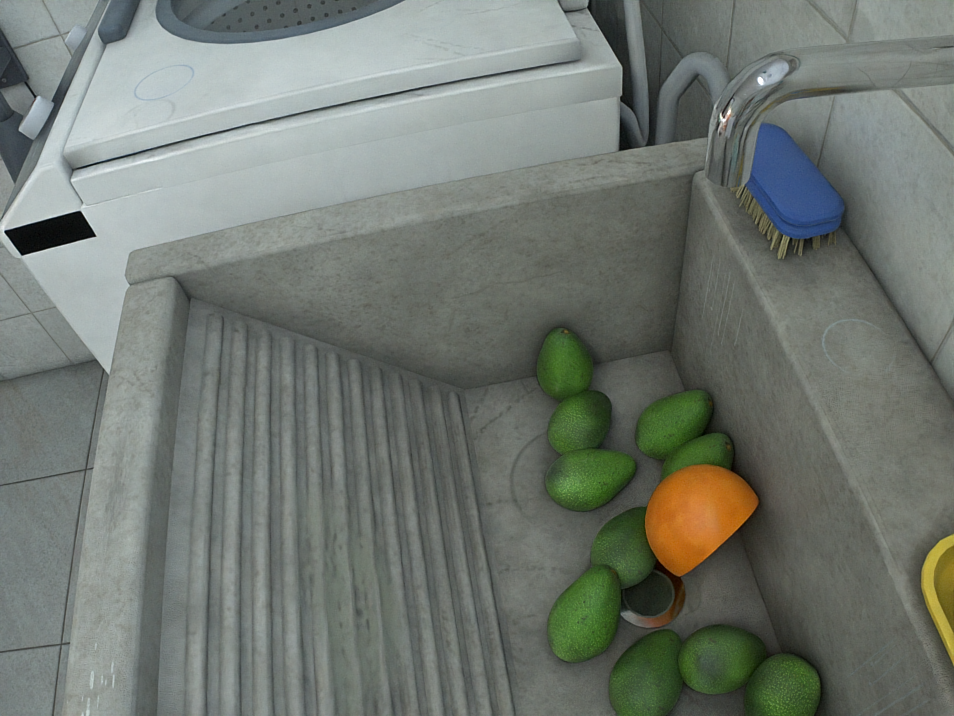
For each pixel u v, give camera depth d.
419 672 0.578
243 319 0.684
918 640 0.384
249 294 0.669
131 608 0.447
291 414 0.646
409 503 0.673
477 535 0.701
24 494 1.563
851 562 0.458
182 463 0.557
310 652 0.531
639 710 0.562
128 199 0.694
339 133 0.679
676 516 0.592
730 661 0.560
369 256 0.657
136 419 0.537
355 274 0.671
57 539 1.484
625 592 0.669
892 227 0.509
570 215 0.655
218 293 0.662
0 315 1.613
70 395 1.723
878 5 0.459
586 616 0.601
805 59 0.252
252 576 0.538
